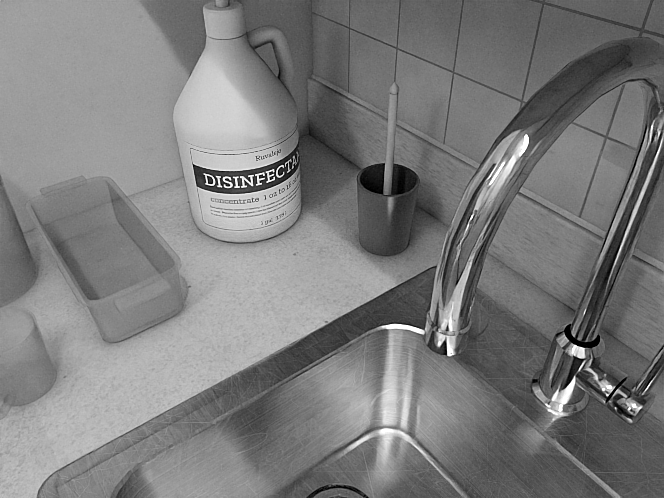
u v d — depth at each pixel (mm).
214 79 630
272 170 680
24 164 718
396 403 686
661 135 358
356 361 621
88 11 672
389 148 647
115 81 733
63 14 658
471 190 273
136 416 533
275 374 567
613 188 552
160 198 819
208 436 529
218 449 547
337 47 828
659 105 336
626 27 484
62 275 689
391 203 656
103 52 706
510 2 566
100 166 780
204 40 778
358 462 678
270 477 623
